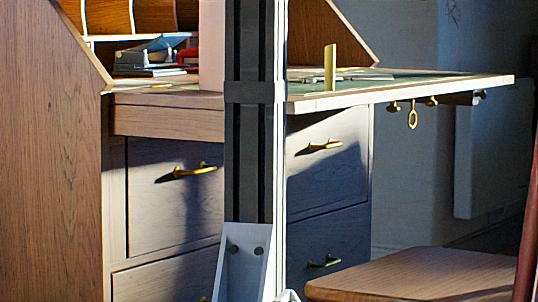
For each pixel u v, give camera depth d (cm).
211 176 215.9
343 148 255.9
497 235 461.6
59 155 194.5
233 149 150.0
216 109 181.5
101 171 190.7
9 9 197.2
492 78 237.5
